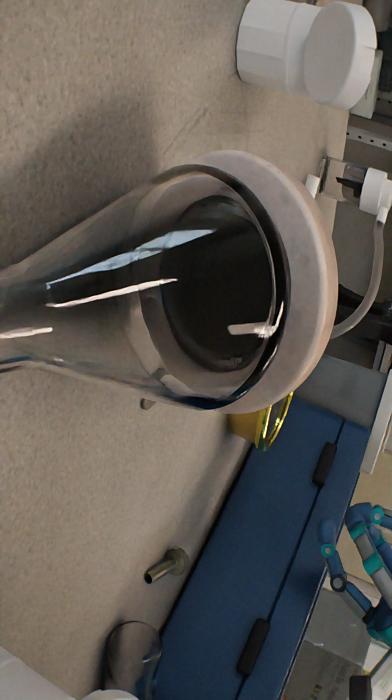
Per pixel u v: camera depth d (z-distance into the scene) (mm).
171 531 469
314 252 224
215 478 555
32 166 193
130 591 415
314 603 564
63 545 293
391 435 2855
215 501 583
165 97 263
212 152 248
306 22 300
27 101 180
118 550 369
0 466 223
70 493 285
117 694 239
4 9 158
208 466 518
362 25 246
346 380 813
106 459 314
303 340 232
